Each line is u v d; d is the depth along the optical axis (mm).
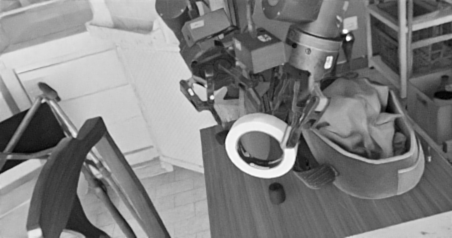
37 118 1650
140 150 2199
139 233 1919
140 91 1892
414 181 718
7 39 1968
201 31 633
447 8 2187
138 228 1948
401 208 726
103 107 2053
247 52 525
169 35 1387
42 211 634
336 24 545
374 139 778
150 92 1850
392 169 702
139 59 1762
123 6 1602
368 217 726
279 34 2585
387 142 753
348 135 787
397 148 737
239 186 873
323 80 946
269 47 520
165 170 2239
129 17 1607
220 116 670
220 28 641
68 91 1992
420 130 2076
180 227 1888
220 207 832
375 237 687
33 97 1987
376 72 2663
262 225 766
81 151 837
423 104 1984
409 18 1948
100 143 917
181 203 2025
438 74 2090
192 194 2063
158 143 2086
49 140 1746
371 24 2621
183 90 693
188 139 1881
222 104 1170
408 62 2079
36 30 2098
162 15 676
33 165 2134
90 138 876
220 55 719
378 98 842
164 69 1701
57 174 729
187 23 628
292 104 584
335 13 536
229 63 713
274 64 534
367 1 2509
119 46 1822
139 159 2212
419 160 718
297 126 576
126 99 2046
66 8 2252
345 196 780
